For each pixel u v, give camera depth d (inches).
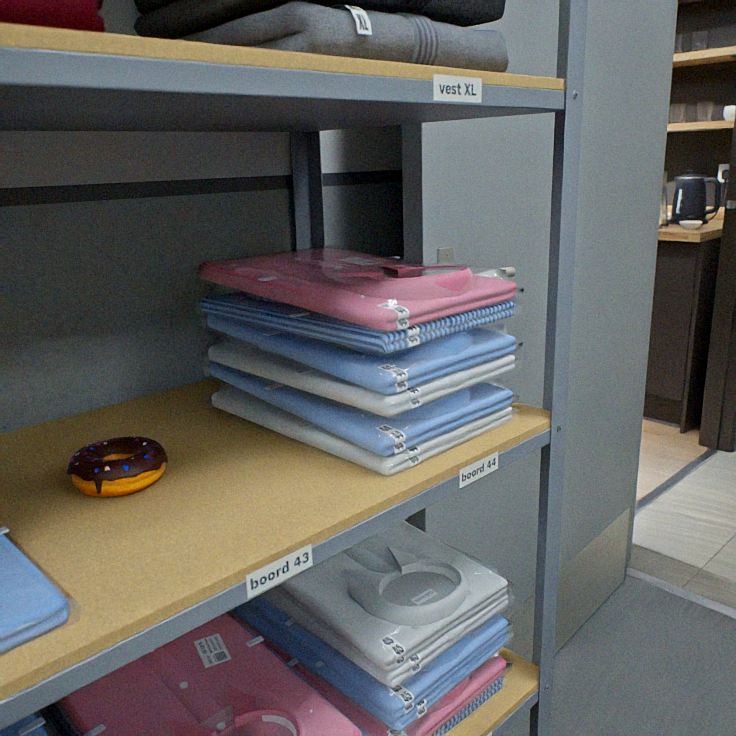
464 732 36.28
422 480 28.86
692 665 69.68
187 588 21.99
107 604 21.31
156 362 41.46
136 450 29.56
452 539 52.47
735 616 76.65
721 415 117.70
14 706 18.41
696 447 120.78
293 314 31.15
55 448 33.39
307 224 46.66
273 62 20.30
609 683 67.67
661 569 85.84
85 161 36.53
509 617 61.75
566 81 30.45
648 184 68.49
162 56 18.00
